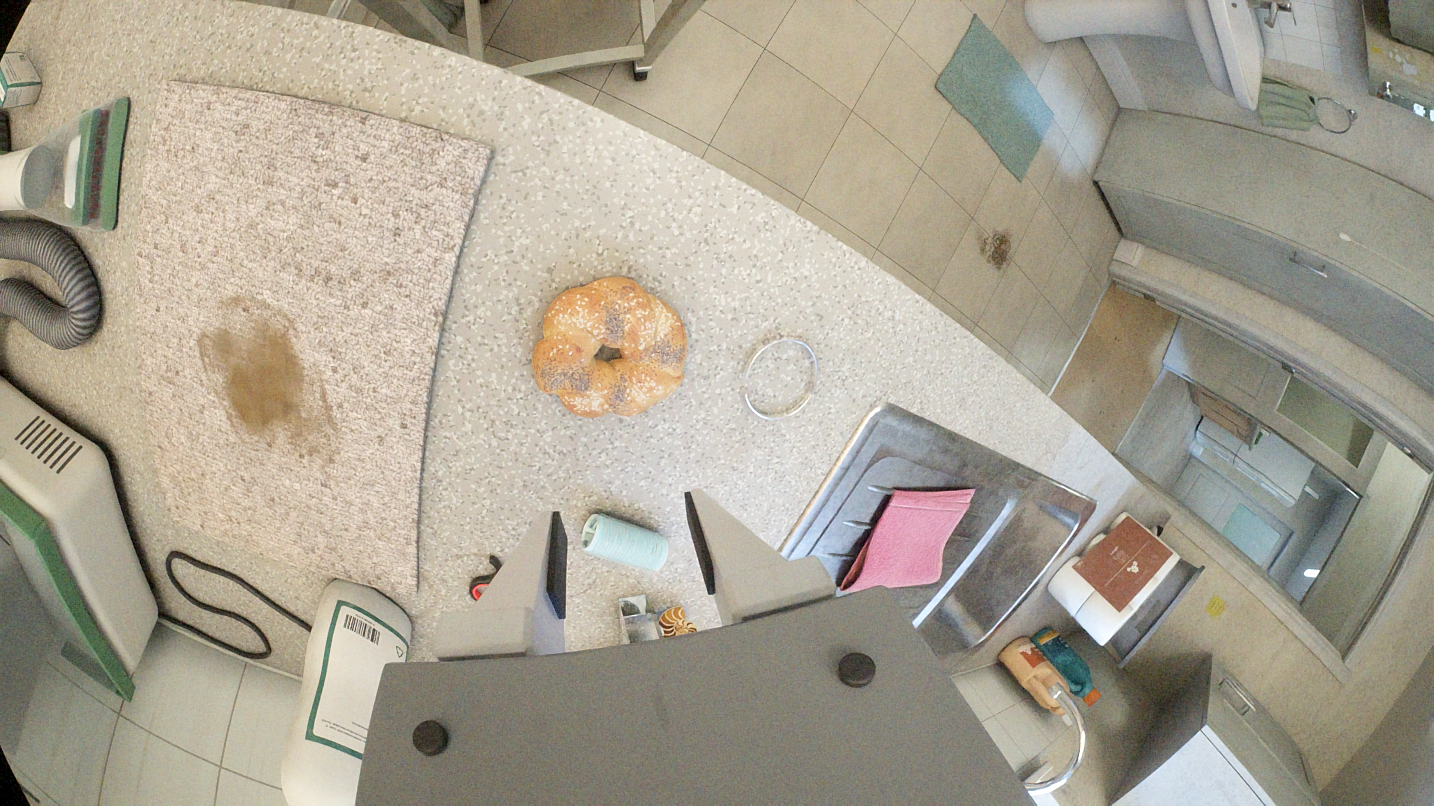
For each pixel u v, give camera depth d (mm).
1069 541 782
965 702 58
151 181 88
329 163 155
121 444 128
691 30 882
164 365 136
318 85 136
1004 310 1694
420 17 283
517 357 259
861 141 1169
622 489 332
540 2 726
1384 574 761
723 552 106
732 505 378
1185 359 2484
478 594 324
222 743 161
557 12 754
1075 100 1332
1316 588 1238
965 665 913
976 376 418
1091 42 1182
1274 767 387
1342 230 573
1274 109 646
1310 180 666
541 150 210
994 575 883
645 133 226
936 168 1289
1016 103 1254
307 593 261
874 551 474
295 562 237
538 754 50
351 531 250
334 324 194
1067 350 2012
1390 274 406
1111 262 1855
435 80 168
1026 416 489
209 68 87
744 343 312
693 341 298
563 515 323
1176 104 1132
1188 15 535
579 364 249
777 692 62
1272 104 645
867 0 956
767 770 51
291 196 151
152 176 87
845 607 78
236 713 200
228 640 235
